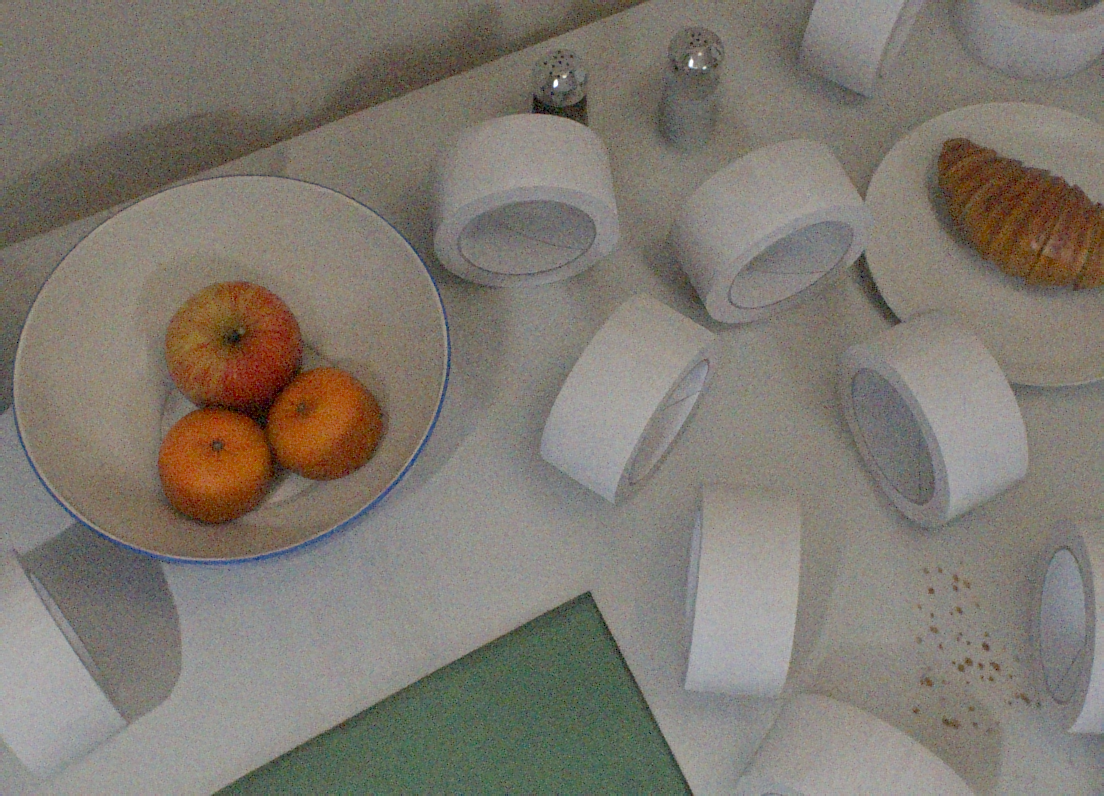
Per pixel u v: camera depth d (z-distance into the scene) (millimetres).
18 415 809
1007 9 982
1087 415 912
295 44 951
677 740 828
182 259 900
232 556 822
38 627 743
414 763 814
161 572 868
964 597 863
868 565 871
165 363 903
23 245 960
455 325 937
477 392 917
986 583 867
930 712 835
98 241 863
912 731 831
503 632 853
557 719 825
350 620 856
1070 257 902
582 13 1054
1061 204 908
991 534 880
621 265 955
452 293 946
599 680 837
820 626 856
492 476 894
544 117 876
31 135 914
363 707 835
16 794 814
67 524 880
